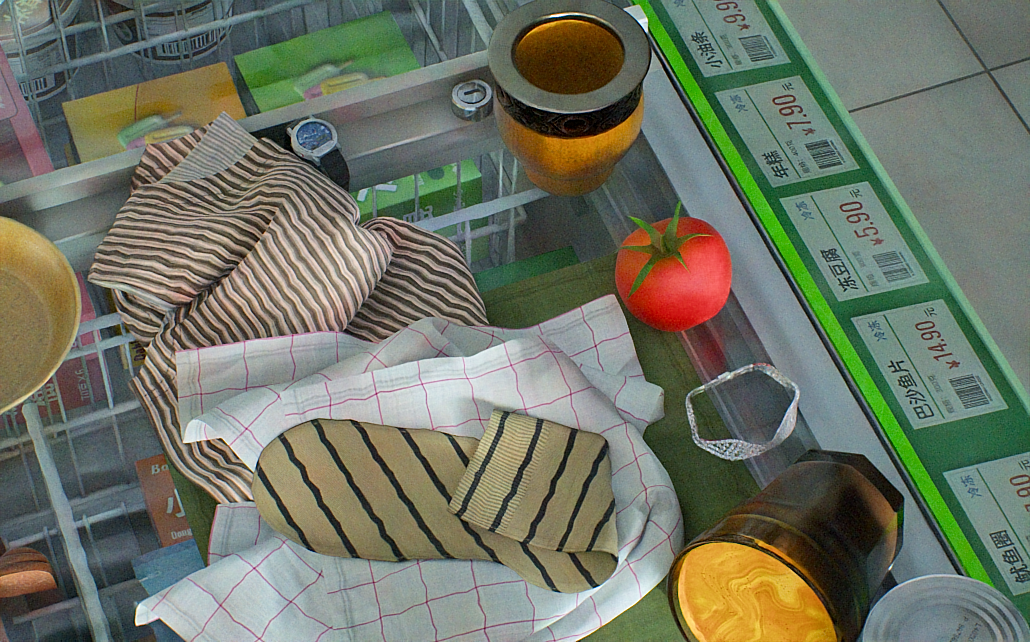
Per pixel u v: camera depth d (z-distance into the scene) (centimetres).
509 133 139.3
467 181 166.2
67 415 169.3
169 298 135.7
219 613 124.4
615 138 138.6
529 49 141.0
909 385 135.1
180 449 131.7
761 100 148.6
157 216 139.1
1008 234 251.5
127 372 171.5
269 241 133.7
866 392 134.1
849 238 141.9
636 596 125.4
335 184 138.6
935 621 113.8
